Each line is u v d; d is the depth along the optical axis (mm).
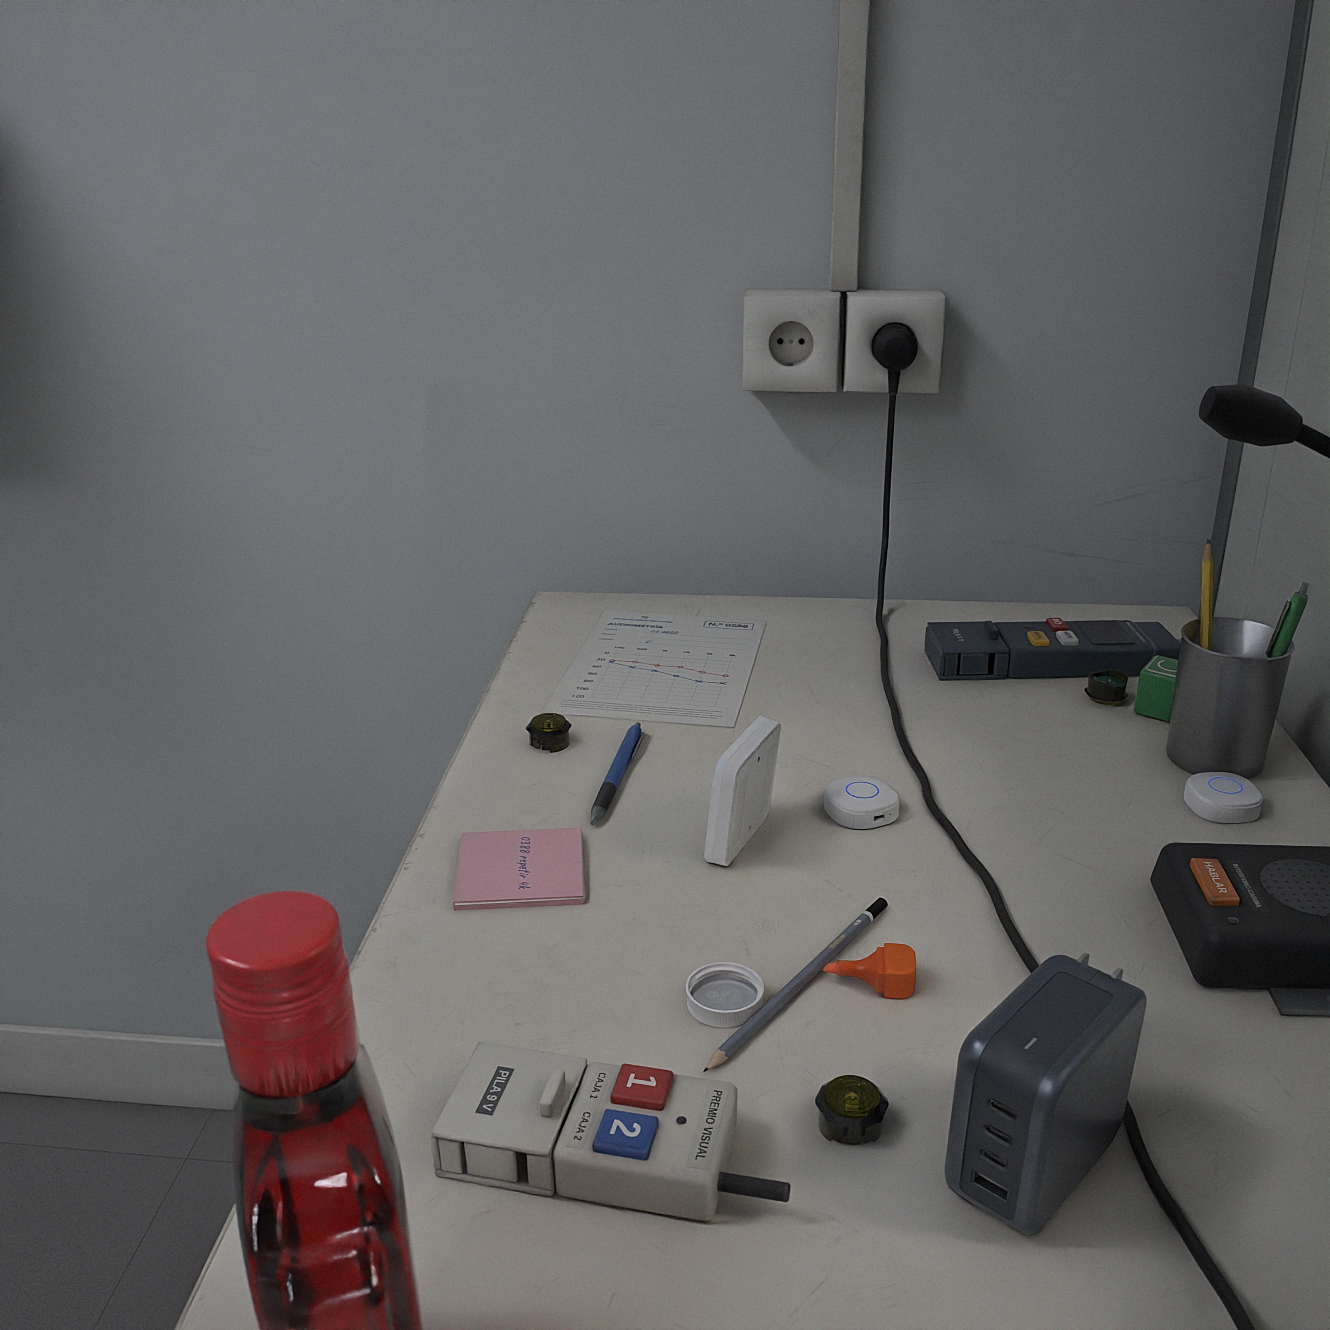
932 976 667
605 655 1052
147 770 1387
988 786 850
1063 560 1201
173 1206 1437
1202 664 828
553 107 1070
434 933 705
